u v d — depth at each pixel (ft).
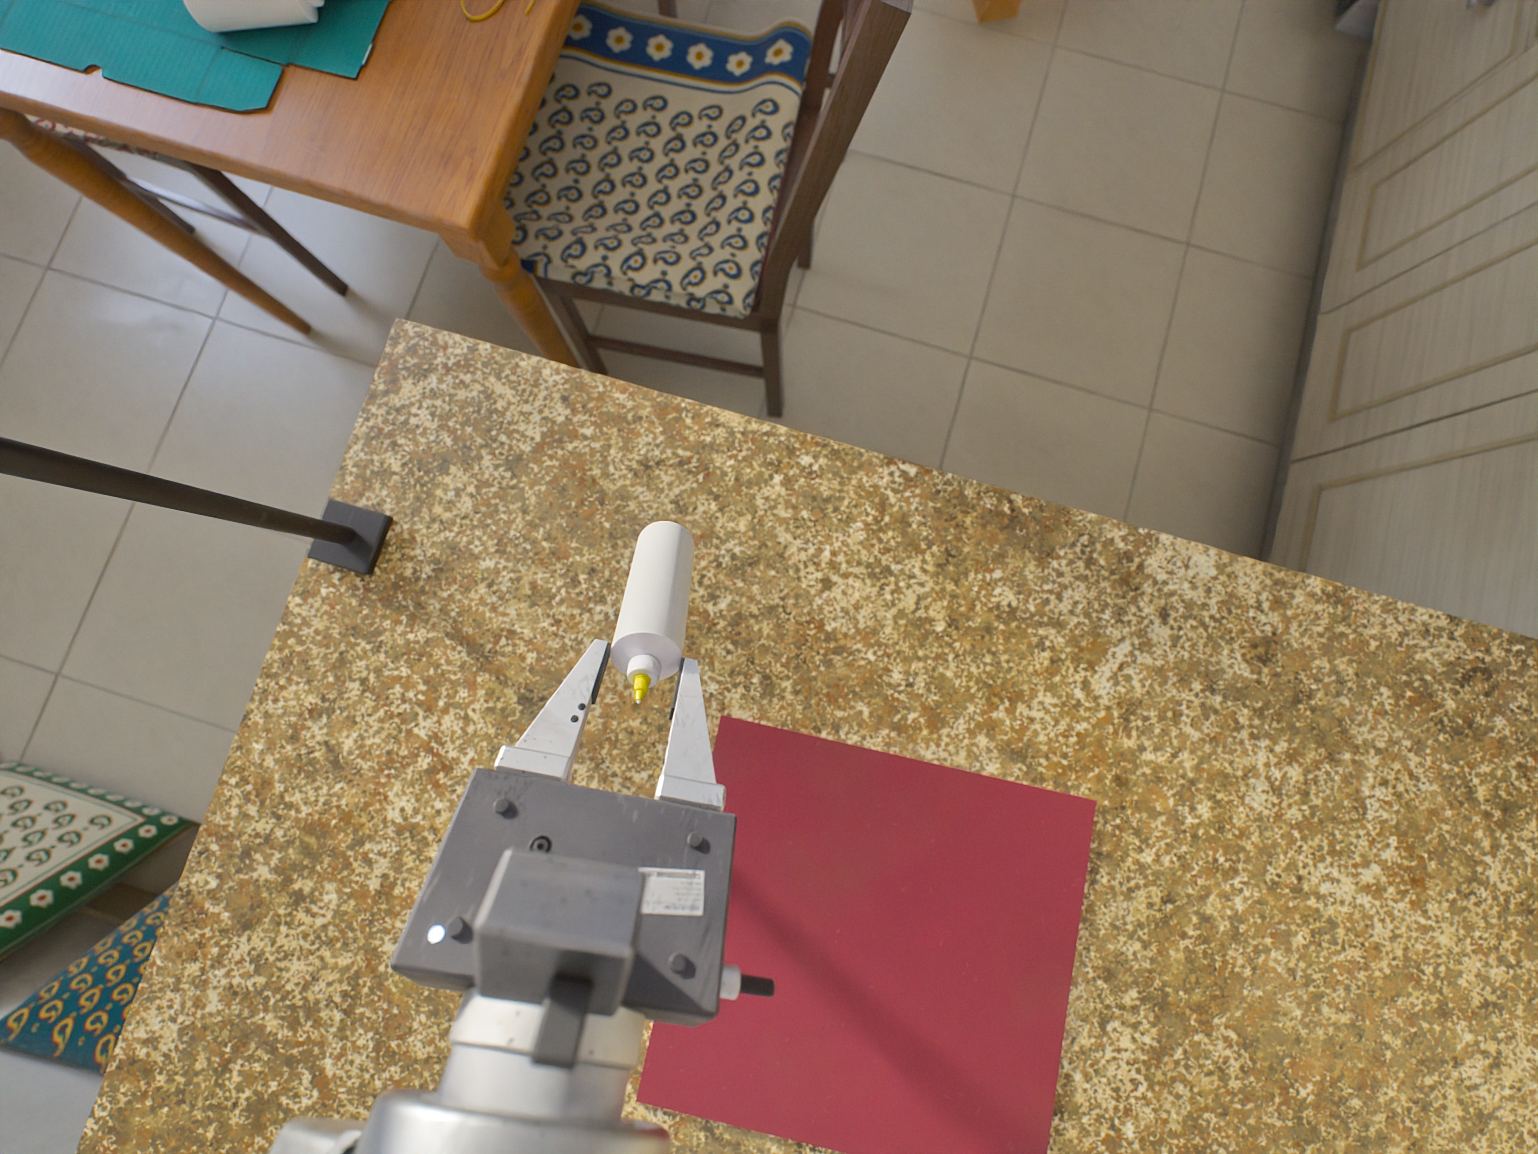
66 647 4.183
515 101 1.984
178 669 4.166
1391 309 3.587
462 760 1.690
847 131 1.852
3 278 4.524
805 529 1.775
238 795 1.677
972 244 4.579
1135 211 4.617
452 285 4.527
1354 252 3.980
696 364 3.822
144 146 2.032
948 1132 1.569
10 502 4.310
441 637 1.733
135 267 4.538
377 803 1.675
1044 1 4.845
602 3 3.029
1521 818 1.678
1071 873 1.649
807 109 3.167
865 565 1.762
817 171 2.033
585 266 2.757
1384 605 1.751
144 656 4.177
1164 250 4.576
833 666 1.725
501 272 2.489
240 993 1.613
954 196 4.629
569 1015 0.479
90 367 4.438
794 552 1.766
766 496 1.787
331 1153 0.552
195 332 4.475
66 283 4.521
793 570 1.760
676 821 0.783
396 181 1.944
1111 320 4.505
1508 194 3.136
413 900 1.644
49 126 2.984
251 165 1.955
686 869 0.745
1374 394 3.538
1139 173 4.657
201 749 4.100
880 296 4.524
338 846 1.661
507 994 0.527
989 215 4.610
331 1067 1.591
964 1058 1.591
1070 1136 1.575
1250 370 4.459
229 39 1.997
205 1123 1.574
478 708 1.708
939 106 4.725
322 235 4.574
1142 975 1.625
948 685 1.719
